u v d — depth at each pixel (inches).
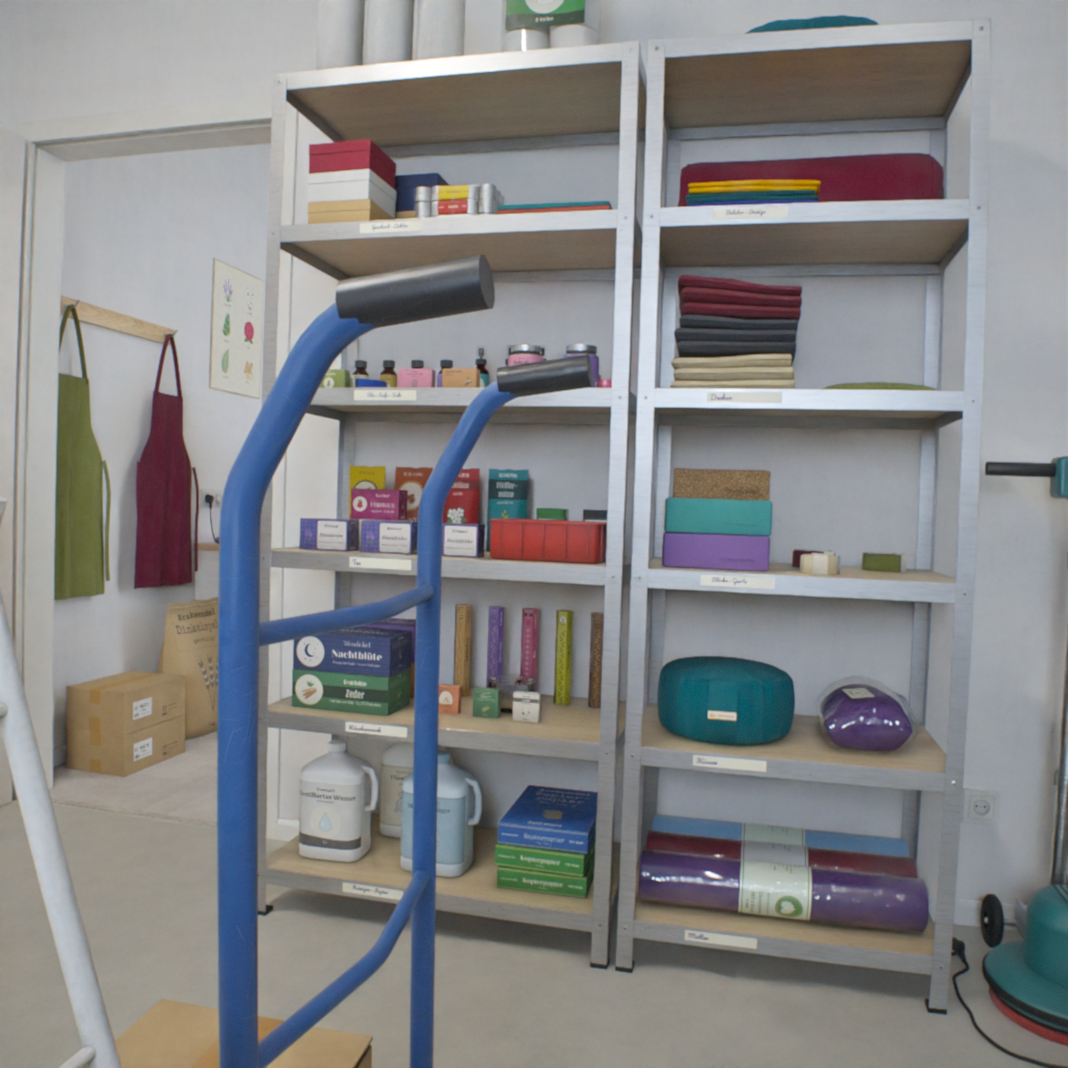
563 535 79.38
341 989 26.75
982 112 68.65
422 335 99.03
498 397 34.59
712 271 90.87
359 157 83.33
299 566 83.03
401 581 100.17
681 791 93.43
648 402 75.22
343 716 83.04
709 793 92.76
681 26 91.81
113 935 79.27
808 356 89.63
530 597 96.78
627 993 73.24
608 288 94.16
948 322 86.49
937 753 76.12
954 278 86.26
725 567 76.90
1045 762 85.18
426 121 91.64
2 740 109.41
